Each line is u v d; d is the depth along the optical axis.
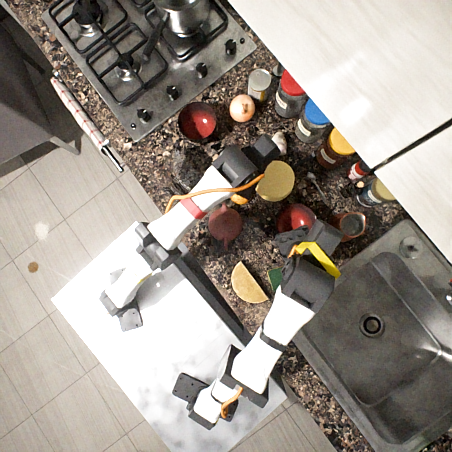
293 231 0.622
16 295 1.873
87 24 0.937
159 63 0.932
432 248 0.829
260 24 0.303
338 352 0.994
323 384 0.830
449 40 0.159
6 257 1.897
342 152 0.735
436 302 0.824
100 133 1.130
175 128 0.918
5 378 1.841
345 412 0.820
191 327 0.877
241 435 0.844
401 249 0.832
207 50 0.922
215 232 0.828
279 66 0.868
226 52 0.912
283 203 0.875
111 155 1.114
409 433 0.817
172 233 0.549
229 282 0.871
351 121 0.278
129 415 1.763
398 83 0.205
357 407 0.817
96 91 0.948
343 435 0.817
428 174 0.237
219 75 0.913
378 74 0.215
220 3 0.930
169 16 0.817
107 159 1.889
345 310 1.002
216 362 0.864
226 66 0.913
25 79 1.555
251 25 0.319
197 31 0.928
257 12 0.293
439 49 0.166
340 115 0.287
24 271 1.880
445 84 0.177
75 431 1.783
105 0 0.962
